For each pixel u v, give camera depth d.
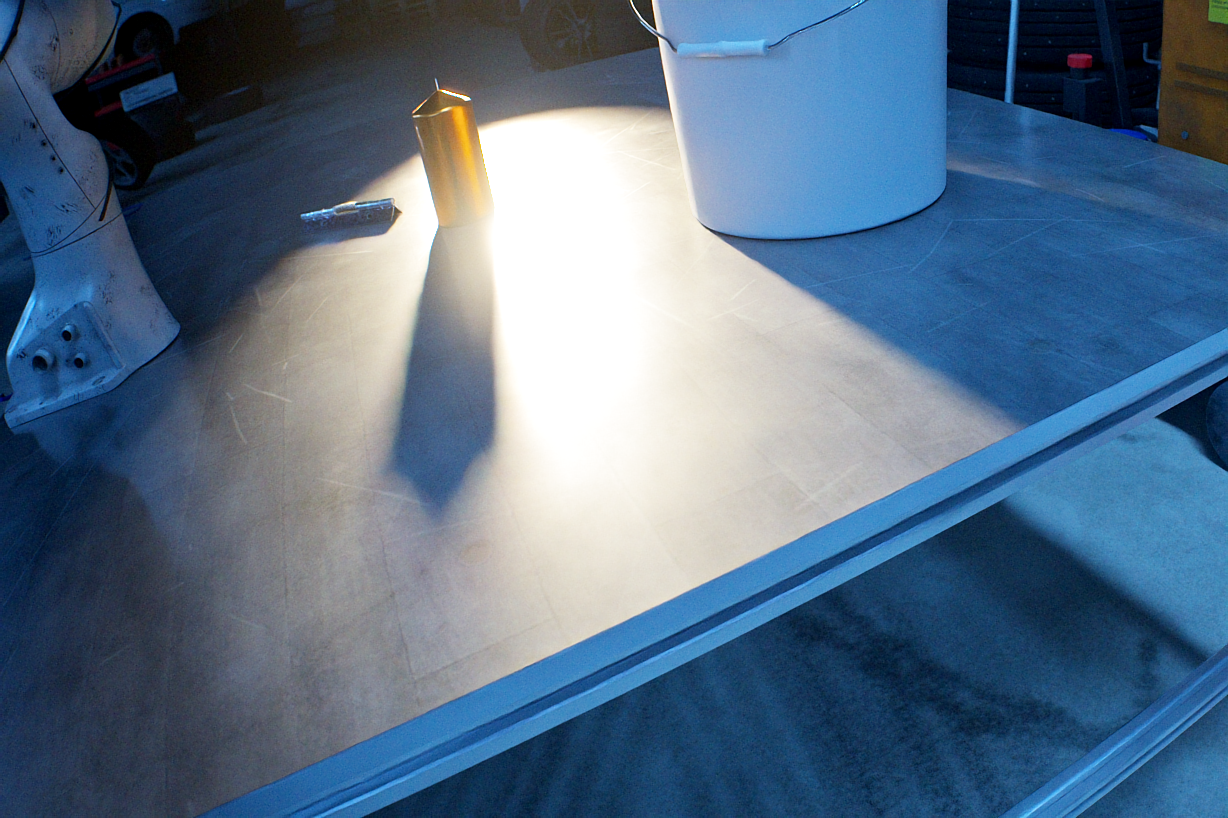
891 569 1.429
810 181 0.739
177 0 6.464
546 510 0.450
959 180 0.899
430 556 0.415
